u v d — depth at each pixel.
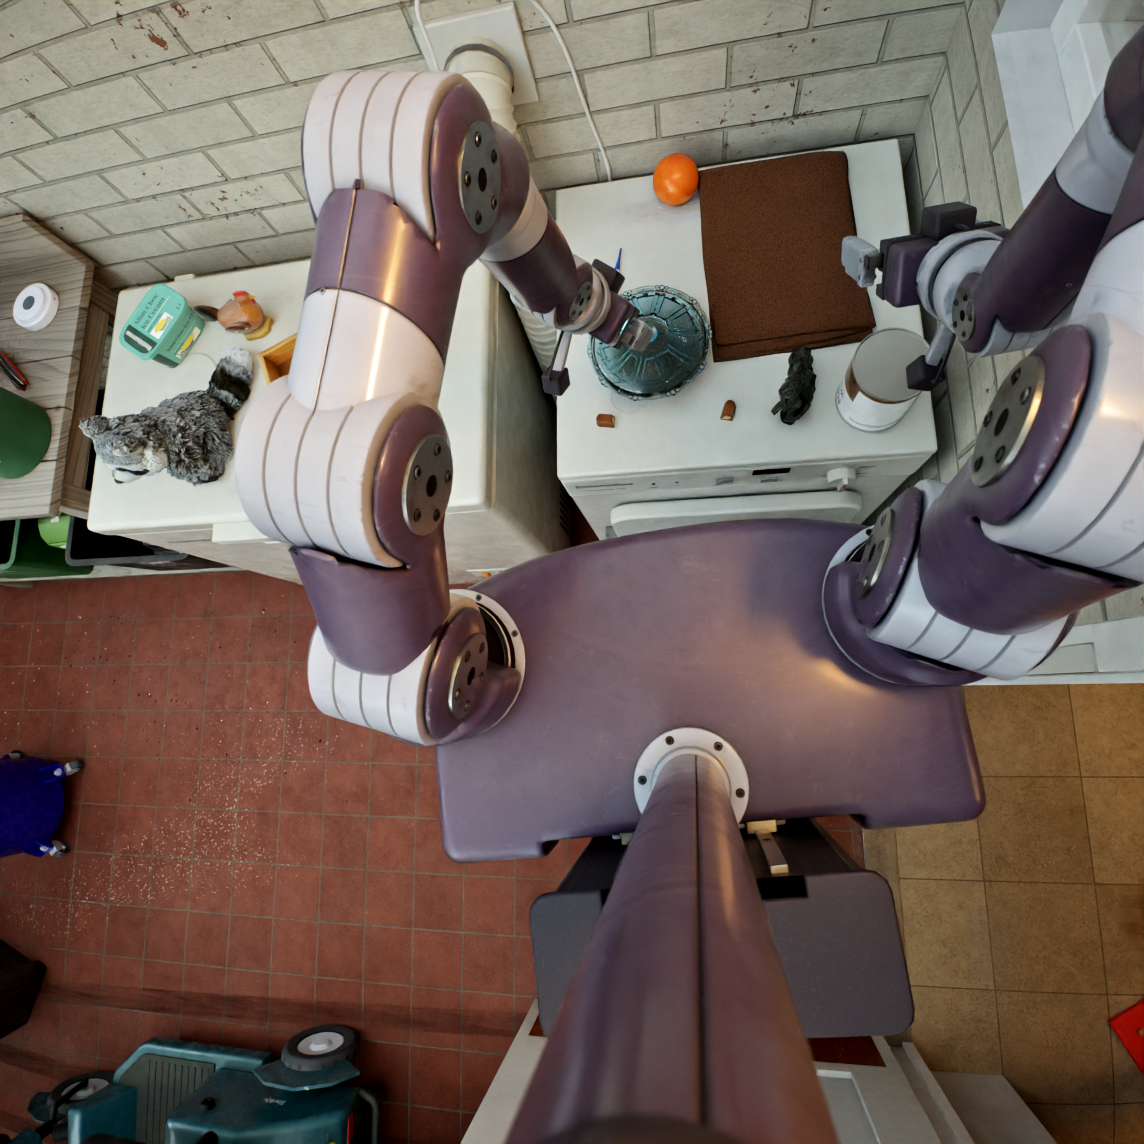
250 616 2.106
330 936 1.869
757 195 1.074
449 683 0.421
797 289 1.033
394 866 1.869
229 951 1.920
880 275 1.031
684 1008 0.099
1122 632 0.616
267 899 1.926
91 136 1.064
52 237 1.263
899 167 1.057
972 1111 1.370
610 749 0.525
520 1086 1.332
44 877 2.088
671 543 0.545
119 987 1.969
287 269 1.265
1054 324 0.429
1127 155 0.294
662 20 0.895
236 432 1.219
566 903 0.399
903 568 0.367
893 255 0.550
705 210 1.085
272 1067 1.635
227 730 2.050
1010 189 0.783
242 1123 1.493
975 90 0.856
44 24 0.866
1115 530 0.228
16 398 1.219
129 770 2.095
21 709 2.222
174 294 1.219
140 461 1.062
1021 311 0.420
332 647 0.401
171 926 1.971
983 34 0.822
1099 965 1.500
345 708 0.426
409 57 0.944
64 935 2.037
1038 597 0.292
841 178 1.049
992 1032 1.518
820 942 0.368
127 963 1.978
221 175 1.156
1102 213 0.328
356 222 0.310
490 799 0.537
